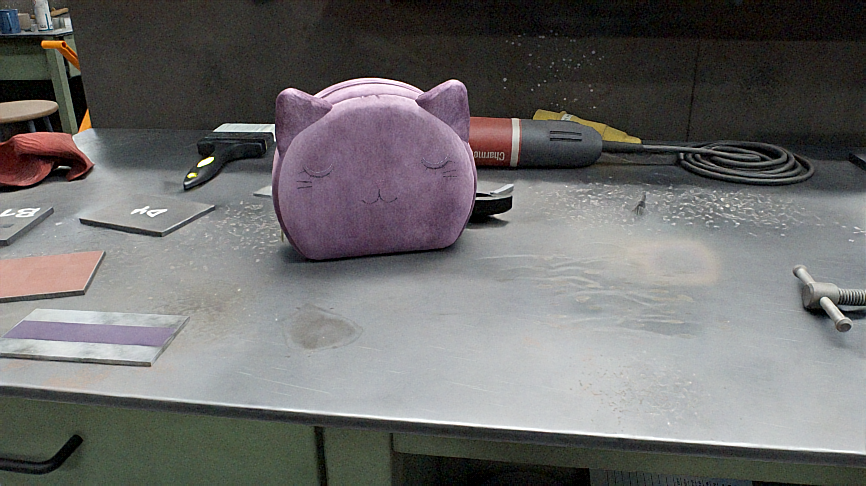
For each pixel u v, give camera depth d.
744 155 0.968
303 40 1.093
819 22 0.974
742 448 0.424
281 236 0.684
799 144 1.045
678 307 0.585
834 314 0.535
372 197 0.653
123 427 0.559
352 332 0.555
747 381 0.485
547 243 0.712
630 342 0.535
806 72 1.003
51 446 0.580
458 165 0.659
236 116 1.159
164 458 0.566
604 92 1.059
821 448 0.419
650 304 0.590
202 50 1.123
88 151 1.062
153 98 1.169
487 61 1.066
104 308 0.597
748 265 0.658
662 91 1.044
